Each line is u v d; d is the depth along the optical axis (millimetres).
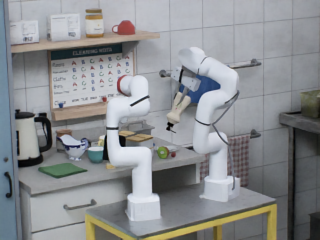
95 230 3803
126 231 3422
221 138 3711
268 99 4848
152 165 3872
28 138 3874
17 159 3875
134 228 3442
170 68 4475
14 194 3631
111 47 4258
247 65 4629
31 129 3883
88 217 3666
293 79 4917
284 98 4907
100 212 3639
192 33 4507
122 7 4267
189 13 4476
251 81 4763
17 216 3655
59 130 4129
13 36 3856
